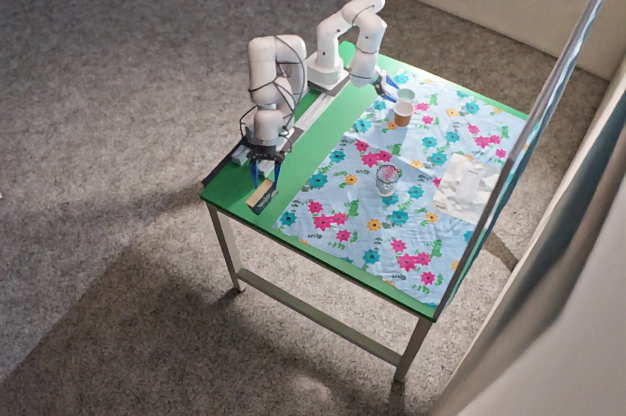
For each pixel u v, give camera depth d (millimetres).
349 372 2500
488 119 2160
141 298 2727
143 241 2901
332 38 2028
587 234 825
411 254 1852
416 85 2268
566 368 467
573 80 3452
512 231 2861
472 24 3762
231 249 2353
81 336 2625
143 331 2634
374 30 1809
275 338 2599
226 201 1989
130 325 2651
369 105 2214
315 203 1971
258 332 2617
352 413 2400
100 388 2485
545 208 2930
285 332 2613
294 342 2585
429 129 2138
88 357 2567
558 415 399
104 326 2651
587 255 713
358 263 1840
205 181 2043
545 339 664
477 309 2638
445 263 1829
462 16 3784
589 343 439
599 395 333
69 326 2654
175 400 2452
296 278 2761
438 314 1682
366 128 2149
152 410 2428
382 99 2229
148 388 2483
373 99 2231
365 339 2346
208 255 2845
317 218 1938
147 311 2689
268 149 1702
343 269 1832
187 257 2842
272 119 1651
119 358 2563
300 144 2117
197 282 2765
